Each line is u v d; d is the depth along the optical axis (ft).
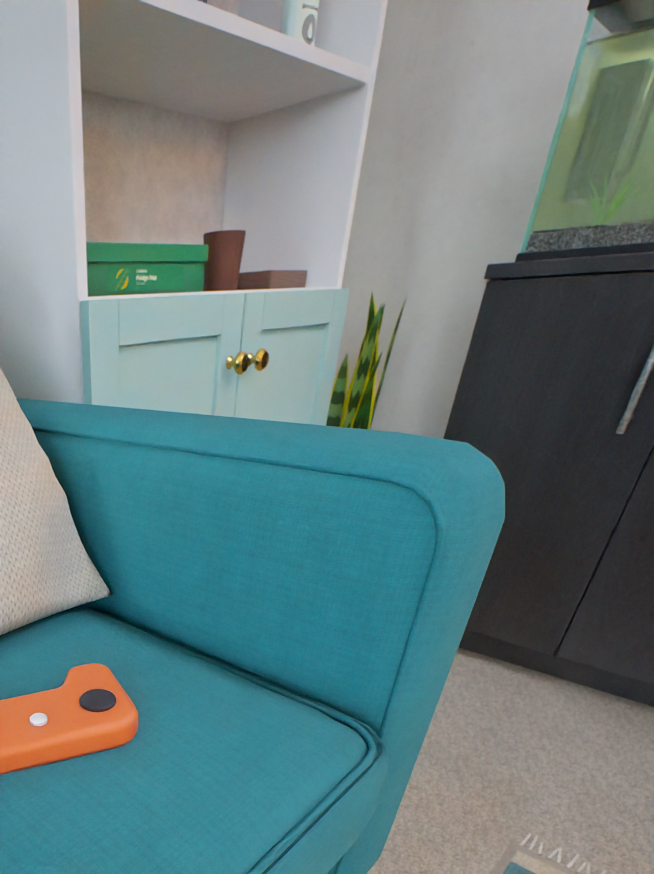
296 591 1.600
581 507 3.460
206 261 2.972
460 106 4.007
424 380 4.837
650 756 3.311
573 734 3.512
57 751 1.321
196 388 3.095
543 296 3.210
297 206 3.613
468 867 2.748
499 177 4.011
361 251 4.792
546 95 3.693
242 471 1.618
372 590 1.453
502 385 3.504
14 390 2.990
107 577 2.179
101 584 2.075
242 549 1.670
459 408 3.712
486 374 3.539
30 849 1.145
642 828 2.880
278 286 3.493
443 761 3.376
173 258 2.834
